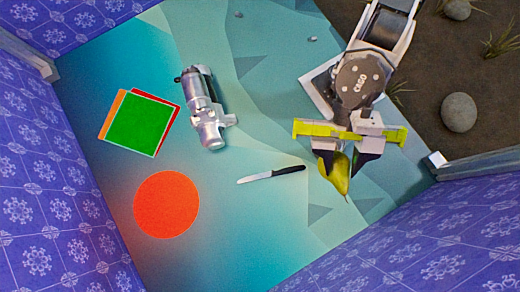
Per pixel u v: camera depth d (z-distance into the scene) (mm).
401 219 663
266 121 860
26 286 468
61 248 581
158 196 829
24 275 475
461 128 1552
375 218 780
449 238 436
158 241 801
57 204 642
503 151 569
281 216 796
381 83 342
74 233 640
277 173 811
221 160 842
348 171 497
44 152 703
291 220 792
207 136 768
